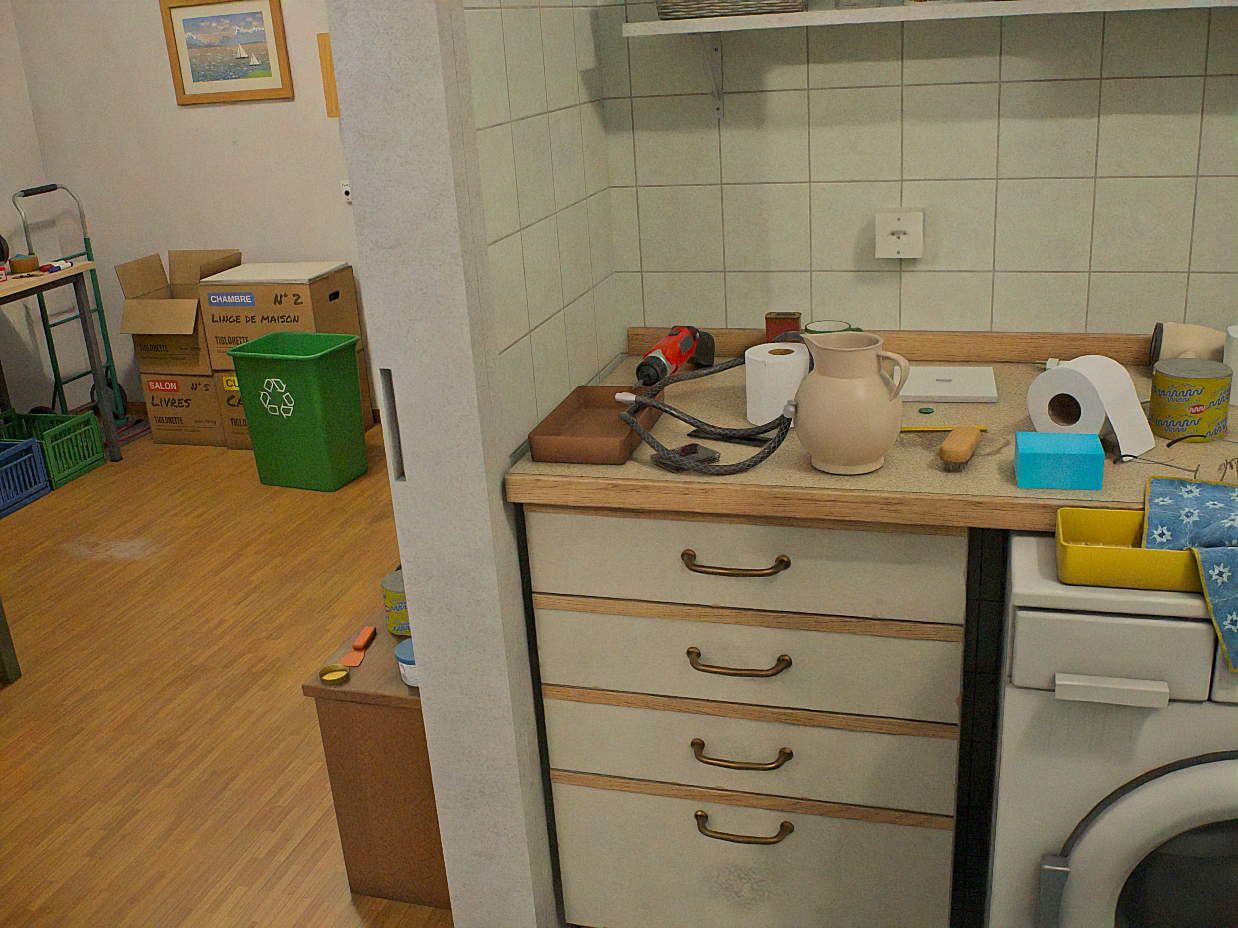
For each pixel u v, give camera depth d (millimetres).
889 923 1727
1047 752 1372
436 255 1486
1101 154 1826
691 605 1639
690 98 1978
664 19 1794
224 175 4666
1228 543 1255
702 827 1723
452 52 1425
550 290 1813
